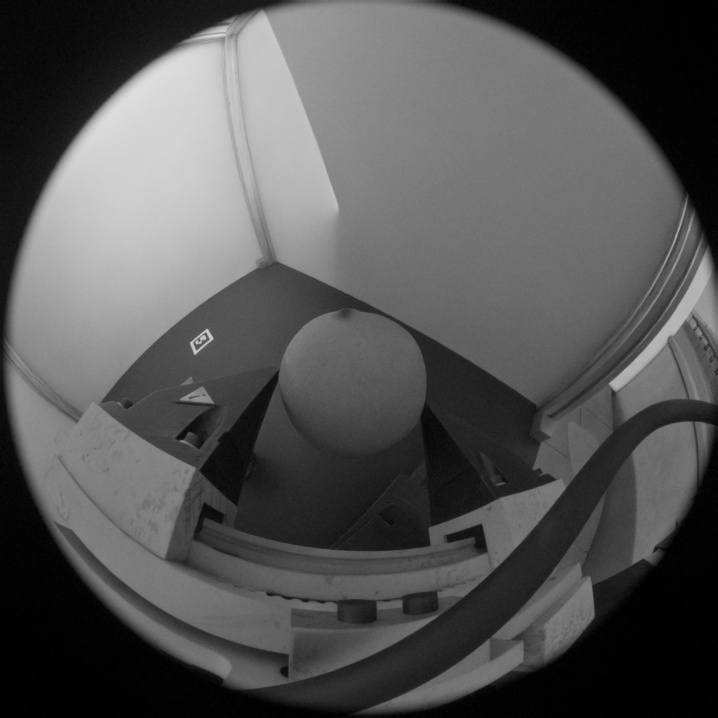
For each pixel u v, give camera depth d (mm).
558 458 774
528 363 305
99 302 264
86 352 255
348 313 76
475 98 90
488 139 130
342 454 76
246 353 452
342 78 131
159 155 192
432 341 453
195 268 532
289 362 70
